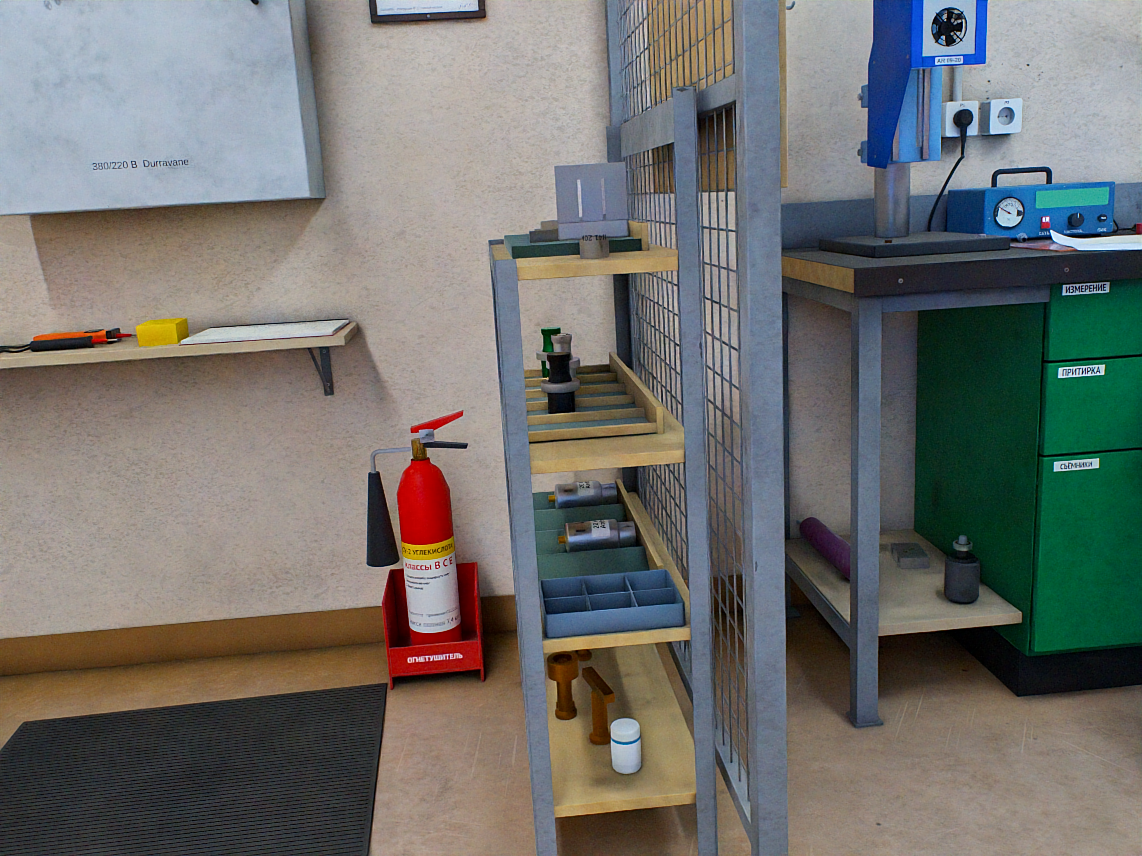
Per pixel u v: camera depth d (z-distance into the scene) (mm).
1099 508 1884
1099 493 1878
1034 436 1872
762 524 1222
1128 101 2317
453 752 1929
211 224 2200
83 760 1965
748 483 1223
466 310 2288
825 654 2239
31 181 1948
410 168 2211
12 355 2030
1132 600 1932
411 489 2155
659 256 1358
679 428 1522
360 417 2320
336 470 2341
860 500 1837
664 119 1504
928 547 2330
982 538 2106
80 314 2217
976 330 2064
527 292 2291
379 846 1659
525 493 1385
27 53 1900
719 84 1239
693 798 1514
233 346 2025
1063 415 1838
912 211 2304
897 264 1738
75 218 2174
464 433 2349
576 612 1440
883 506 2479
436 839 1668
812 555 2322
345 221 2224
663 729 1693
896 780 1757
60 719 2134
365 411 2318
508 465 1374
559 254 1498
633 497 2090
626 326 2052
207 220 2198
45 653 2368
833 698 2047
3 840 1724
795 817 1671
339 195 2211
